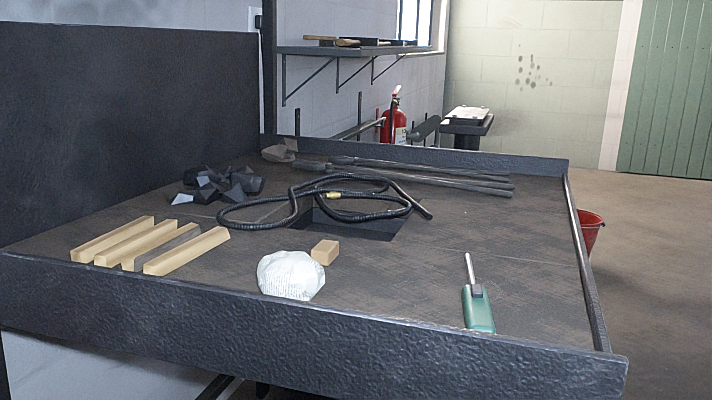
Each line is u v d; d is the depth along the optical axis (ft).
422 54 13.685
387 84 10.939
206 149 4.384
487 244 2.979
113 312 2.177
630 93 16.395
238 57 4.702
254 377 2.055
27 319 2.326
